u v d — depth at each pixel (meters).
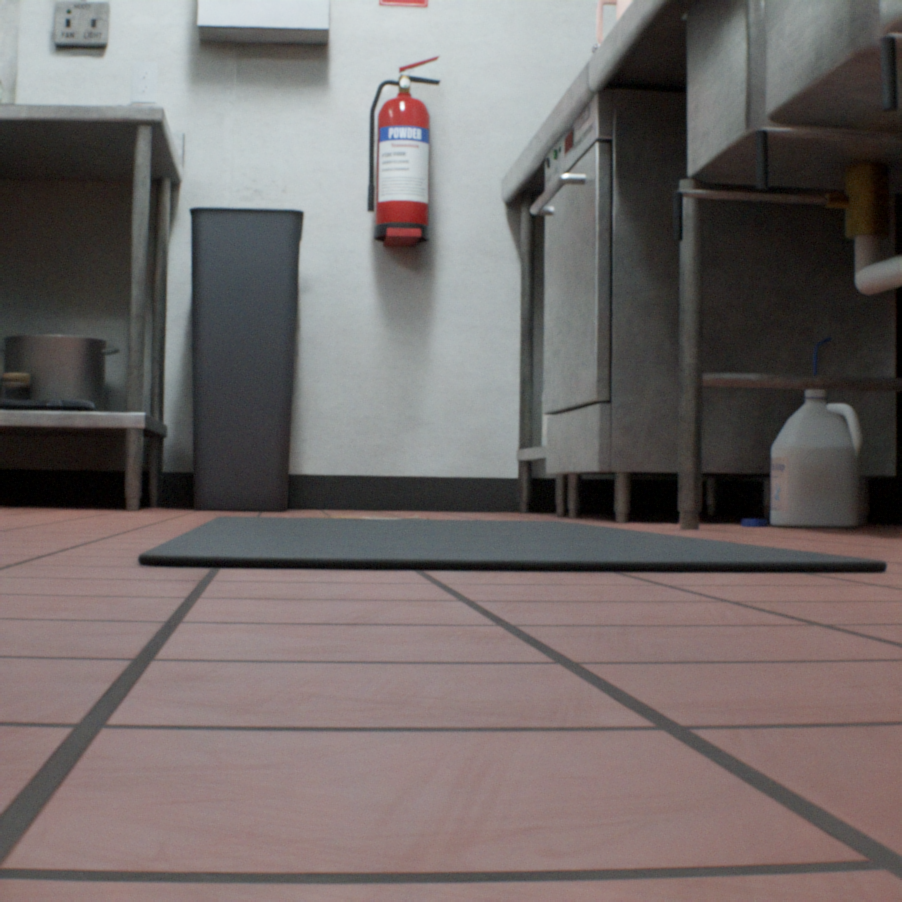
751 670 0.531
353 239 4.220
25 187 4.134
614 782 0.323
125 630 0.642
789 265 3.059
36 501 4.111
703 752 0.361
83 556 1.280
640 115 3.036
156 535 1.847
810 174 2.498
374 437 4.213
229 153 4.189
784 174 2.505
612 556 1.249
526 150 3.790
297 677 0.497
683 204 2.554
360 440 4.209
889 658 0.569
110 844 0.257
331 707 0.430
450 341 4.240
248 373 3.668
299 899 0.226
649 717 0.418
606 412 3.015
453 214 4.249
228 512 3.522
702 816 0.289
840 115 2.094
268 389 3.673
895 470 3.185
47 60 4.147
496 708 0.434
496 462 4.245
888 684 0.490
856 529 2.694
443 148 4.251
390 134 4.078
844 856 0.255
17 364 3.756
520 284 4.192
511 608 0.804
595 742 0.376
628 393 3.020
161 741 0.365
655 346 3.028
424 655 0.570
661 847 0.263
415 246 4.237
